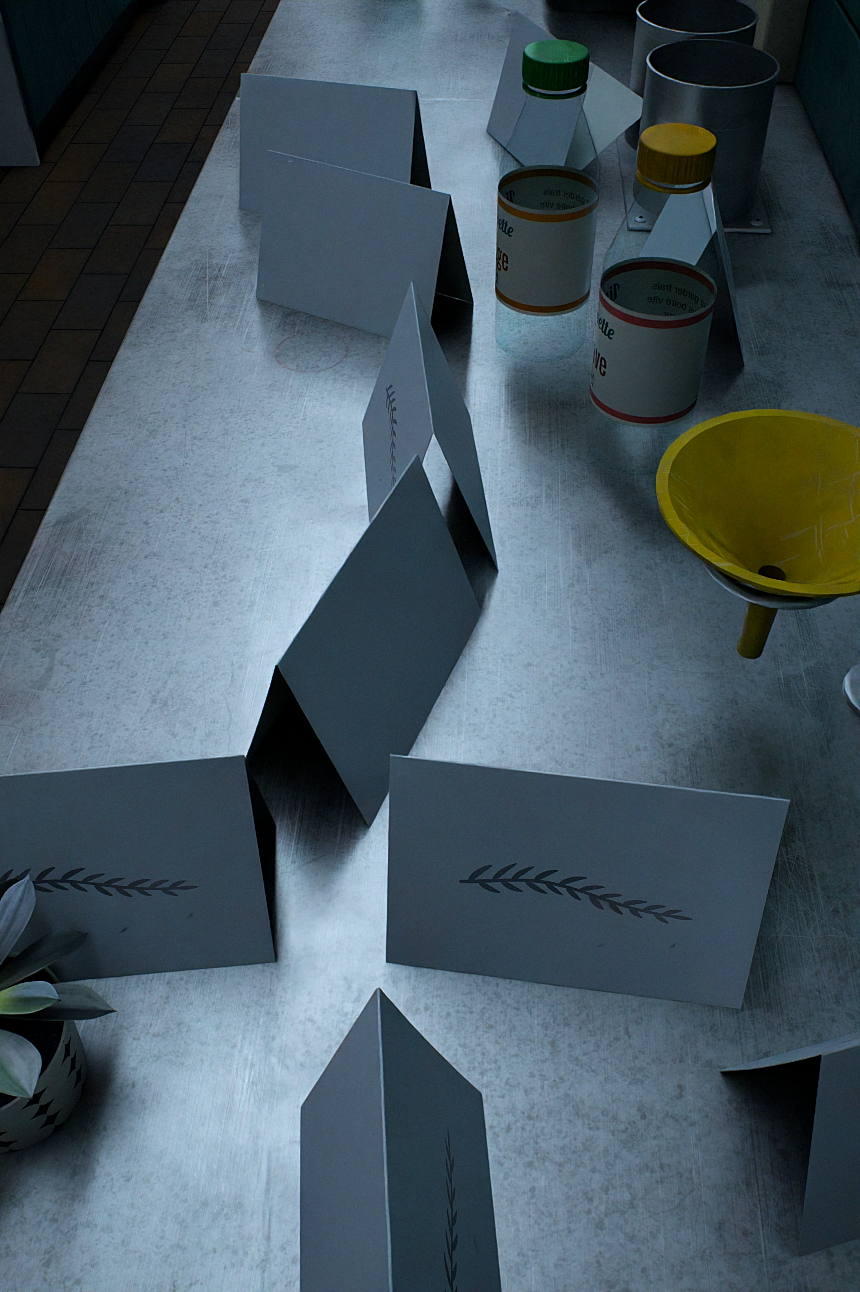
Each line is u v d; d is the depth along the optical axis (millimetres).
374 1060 349
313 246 797
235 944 468
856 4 895
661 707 565
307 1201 398
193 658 592
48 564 643
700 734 553
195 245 895
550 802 422
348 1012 458
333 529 659
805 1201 377
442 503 674
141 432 727
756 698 567
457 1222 367
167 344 797
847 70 919
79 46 3305
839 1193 379
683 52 892
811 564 501
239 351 789
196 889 453
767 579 441
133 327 813
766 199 935
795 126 1035
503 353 782
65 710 569
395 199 753
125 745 554
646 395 641
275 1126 427
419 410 592
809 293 832
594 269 859
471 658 589
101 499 682
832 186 951
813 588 437
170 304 834
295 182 784
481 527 619
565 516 664
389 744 532
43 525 666
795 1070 438
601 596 618
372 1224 324
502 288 745
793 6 1049
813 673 578
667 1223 401
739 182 880
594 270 858
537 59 638
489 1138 423
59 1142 424
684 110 839
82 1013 401
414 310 638
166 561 643
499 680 578
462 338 796
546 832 429
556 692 572
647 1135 423
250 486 688
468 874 444
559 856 434
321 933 483
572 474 691
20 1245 399
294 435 722
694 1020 453
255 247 891
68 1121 429
